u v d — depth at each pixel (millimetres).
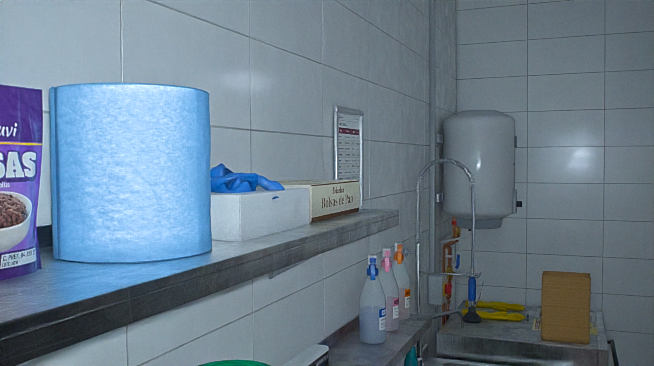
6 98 588
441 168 3134
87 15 860
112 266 644
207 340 1153
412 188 2583
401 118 2411
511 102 3378
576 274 2743
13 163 583
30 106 614
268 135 1374
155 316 1009
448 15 3276
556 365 2638
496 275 3448
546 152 3317
